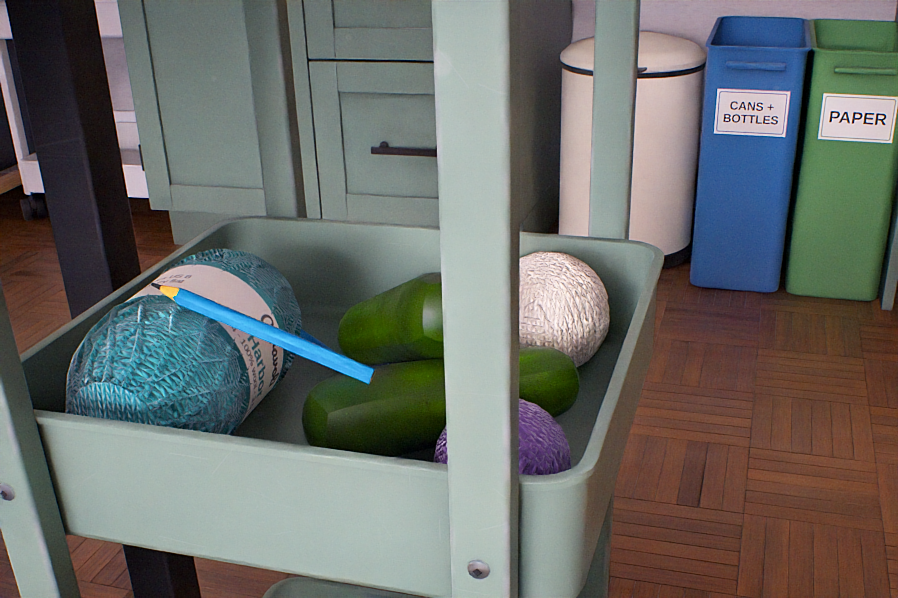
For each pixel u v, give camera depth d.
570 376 0.529
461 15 0.297
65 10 0.609
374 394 0.491
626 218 0.621
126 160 2.342
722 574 1.059
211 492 0.446
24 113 2.287
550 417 0.466
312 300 0.709
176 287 0.498
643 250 0.617
